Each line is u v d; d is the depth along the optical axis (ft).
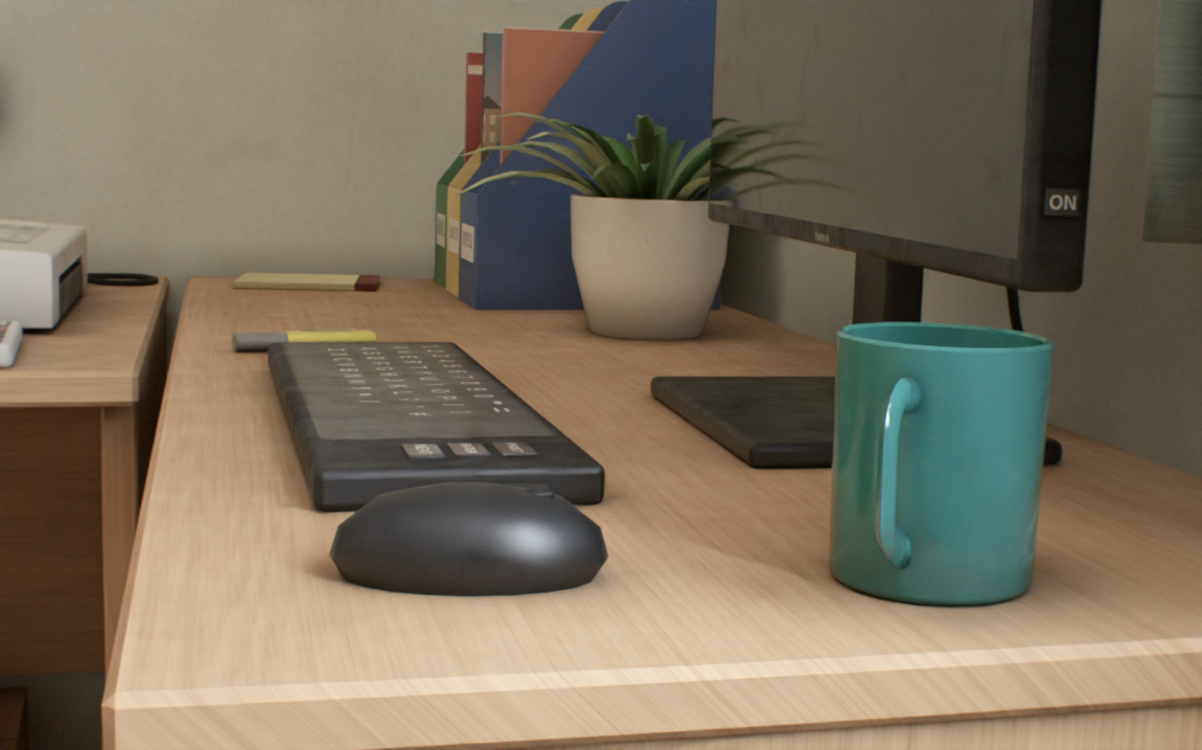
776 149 3.440
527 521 1.986
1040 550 2.280
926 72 2.641
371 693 1.645
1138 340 3.333
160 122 5.878
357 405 2.903
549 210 5.131
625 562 2.147
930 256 2.628
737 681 1.738
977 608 1.983
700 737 1.766
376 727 1.648
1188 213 2.138
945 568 1.968
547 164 5.107
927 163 2.638
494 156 5.361
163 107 5.873
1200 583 2.128
